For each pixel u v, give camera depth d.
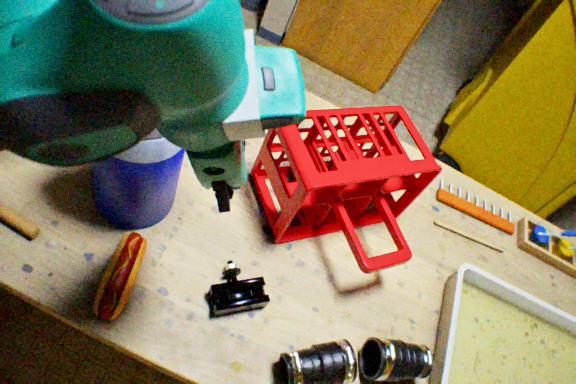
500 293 0.905
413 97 2.515
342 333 0.780
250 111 0.340
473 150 1.935
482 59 3.058
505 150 1.854
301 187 0.711
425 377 0.745
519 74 1.625
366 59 2.266
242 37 0.282
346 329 0.786
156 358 0.655
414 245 0.940
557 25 1.445
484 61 3.053
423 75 2.674
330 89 2.306
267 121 0.370
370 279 0.859
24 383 1.178
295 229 0.855
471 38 3.175
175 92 0.271
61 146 0.266
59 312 0.640
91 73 0.238
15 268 0.649
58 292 0.654
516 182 1.921
